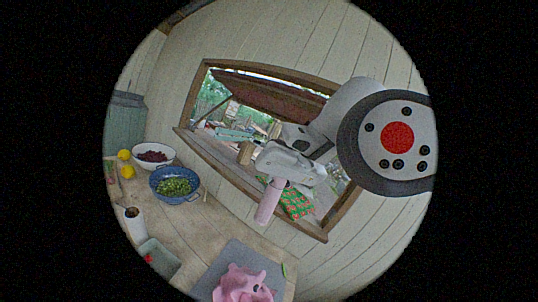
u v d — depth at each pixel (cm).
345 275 33.9
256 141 20.7
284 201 45.1
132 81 93.0
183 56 71.7
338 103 15.5
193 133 75.0
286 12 38.6
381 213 30.2
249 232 47.4
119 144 83.9
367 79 12.2
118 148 83.8
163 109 83.6
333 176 826.2
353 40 30.1
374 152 6.3
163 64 91.3
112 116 66.5
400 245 25.2
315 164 25.7
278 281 28.9
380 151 6.0
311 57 37.2
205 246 31.9
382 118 5.9
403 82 24.8
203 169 61.5
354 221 34.1
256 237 46.2
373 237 30.8
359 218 33.4
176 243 26.9
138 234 17.6
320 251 38.9
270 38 42.8
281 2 38.8
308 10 34.6
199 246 30.7
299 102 51.5
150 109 102.2
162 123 84.3
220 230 41.6
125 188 29.4
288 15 38.4
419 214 23.1
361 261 31.7
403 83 24.9
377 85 11.6
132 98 103.4
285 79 45.8
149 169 43.6
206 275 22.5
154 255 18.8
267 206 30.2
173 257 20.3
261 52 44.8
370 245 30.9
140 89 109.4
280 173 25.1
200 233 35.7
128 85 88.2
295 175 26.1
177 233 30.3
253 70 49.6
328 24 32.6
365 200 32.8
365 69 30.2
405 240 24.5
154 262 17.1
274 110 87.4
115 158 35.4
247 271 27.8
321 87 38.0
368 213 32.2
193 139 64.2
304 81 40.0
